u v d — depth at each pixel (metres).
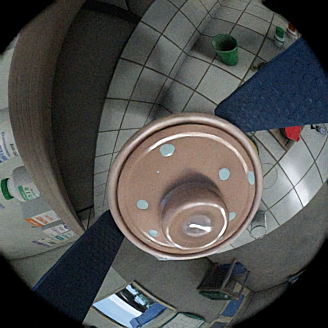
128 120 0.340
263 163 0.213
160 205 0.071
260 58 0.139
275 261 0.509
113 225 0.074
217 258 1.236
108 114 0.273
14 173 0.077
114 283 0.689
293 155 0.149
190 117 0.064
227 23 0.138
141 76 0.249
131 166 0.070
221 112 0.067
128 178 0.071
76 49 0.109
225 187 0.067
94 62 0.156
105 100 0.237
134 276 0.865
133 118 0.348
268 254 0.648
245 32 0.122
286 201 0.165
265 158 0.208
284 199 0.171
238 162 0.064
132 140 0.067
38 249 0.388
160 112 0.388
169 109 0.363
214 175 0.067
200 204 0.053
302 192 0.125
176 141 0.068
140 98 0.306
